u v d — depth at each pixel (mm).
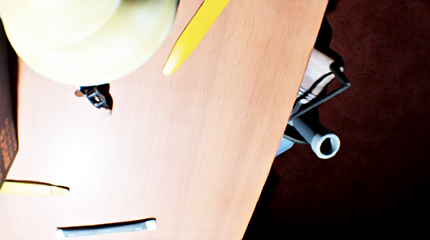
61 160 317
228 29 284
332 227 2057
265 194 1823
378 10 1426
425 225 2293
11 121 280
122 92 295
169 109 310
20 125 293
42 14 92
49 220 350
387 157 1856
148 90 298
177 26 276
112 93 294
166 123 316
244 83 309
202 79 302
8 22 95
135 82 293
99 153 320
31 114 290
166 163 337
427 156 1924
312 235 2059
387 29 1477
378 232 2189
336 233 2096
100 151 319
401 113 1723
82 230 356
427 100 1714
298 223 1980
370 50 1517
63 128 302
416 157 1906
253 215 1884
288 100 324
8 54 258
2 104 255
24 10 91
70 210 347
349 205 1987
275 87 316
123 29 126
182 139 327
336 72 519
